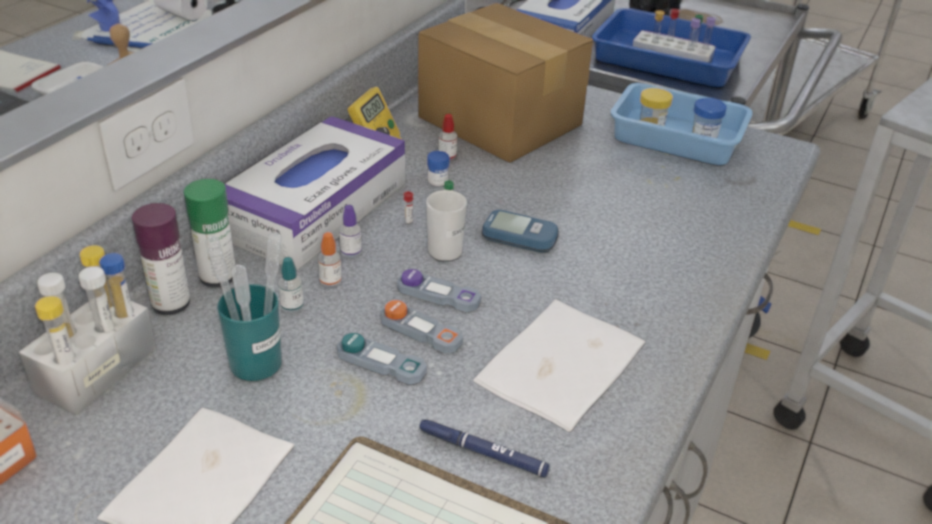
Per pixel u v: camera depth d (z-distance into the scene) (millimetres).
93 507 814
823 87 3068
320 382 949
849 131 3333
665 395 949
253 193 1107
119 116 976
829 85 3081
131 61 1040
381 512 814
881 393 2249
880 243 2766
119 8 1727
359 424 904
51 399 910
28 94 1438
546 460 874
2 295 892
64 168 938
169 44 1080
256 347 915
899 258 2707
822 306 1933
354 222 1097
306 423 902
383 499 826
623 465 872
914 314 2181
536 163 1318
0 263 905
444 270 1108
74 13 3981
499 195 1246
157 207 980
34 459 856
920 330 2446
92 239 973
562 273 1111
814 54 3283
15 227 907
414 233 1168
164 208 979
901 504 1976
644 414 927
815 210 2902
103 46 1590
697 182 1290
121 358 937
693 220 1212
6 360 918
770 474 2032
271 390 937
